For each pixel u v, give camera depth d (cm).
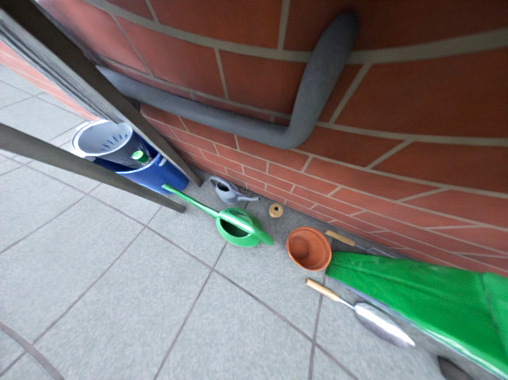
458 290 22.6
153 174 53.4
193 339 48.3
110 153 49.6
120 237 65.7
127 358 49.0
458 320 21.7
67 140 95.4
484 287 21.3
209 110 27.5
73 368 50.4
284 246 56.7
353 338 45.1
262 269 54.1
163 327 50.5
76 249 65.5
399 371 42.9
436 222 32.0
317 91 15.3
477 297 21.5
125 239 65.0
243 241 42.5
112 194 76.2
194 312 50.9
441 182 23.9
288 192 50.6
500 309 20.4
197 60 24.2
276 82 20.8
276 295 50.3
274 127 23.7
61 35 26.3
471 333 20.7
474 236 31.8
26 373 51.9
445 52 14.5
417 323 25.6
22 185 82.4
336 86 18.2
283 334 46.3
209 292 52.8
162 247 61.7
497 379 43.0
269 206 64.6
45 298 59.1
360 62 16.1
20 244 69.0
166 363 47.2
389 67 15.7
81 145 53.0
